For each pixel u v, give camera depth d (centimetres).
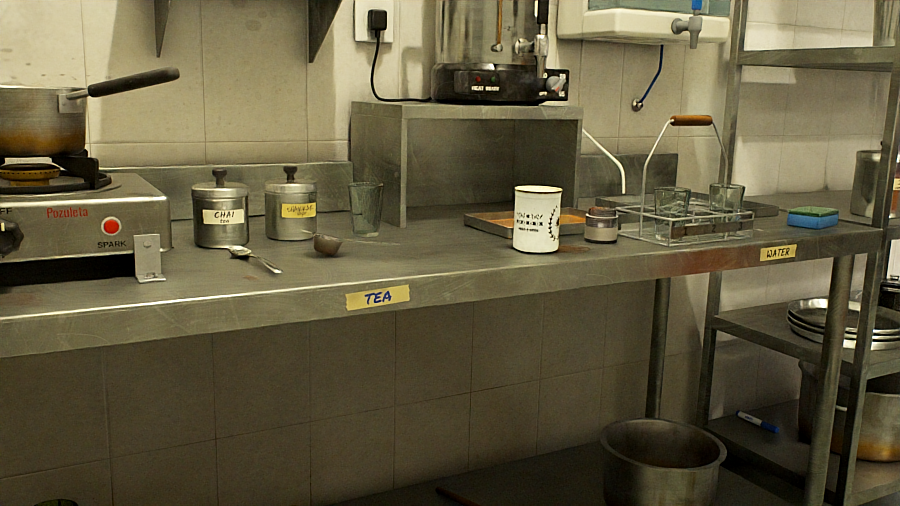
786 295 239.4
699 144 210.9
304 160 160.4
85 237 100.4
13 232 93.2
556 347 200.7
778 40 217.7
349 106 162.8
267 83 154.0
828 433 165.2
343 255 120.7
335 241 118.7
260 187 153.3
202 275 106.3
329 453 175.6
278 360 165.8
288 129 157.6
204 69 148.0
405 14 164.8
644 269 128.4
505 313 191.2
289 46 154.7
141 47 142.2
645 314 213.2
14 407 143.3
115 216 101.6
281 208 129.1
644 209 163.1
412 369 181.7
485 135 175.6
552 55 183.8
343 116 162.6
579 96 184.0
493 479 186.0
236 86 151.3
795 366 247.8
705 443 177.7
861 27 232.9
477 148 175.2
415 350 181.1
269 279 105.1
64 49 136.5
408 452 185.4
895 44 167.1
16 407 143.5
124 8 139.7
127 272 106.9
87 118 140.2
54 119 103.5
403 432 183.7
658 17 168.7
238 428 164.4
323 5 147.4
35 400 144.8
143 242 103.3
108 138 142.4
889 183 171.2
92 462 151.7
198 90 148.2
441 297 111.2
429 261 118.0
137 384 153.0
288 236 130.0
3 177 106.3
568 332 201.6
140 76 99.3
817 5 222.4
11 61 133.1
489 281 114.5
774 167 226.4
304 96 157.9
